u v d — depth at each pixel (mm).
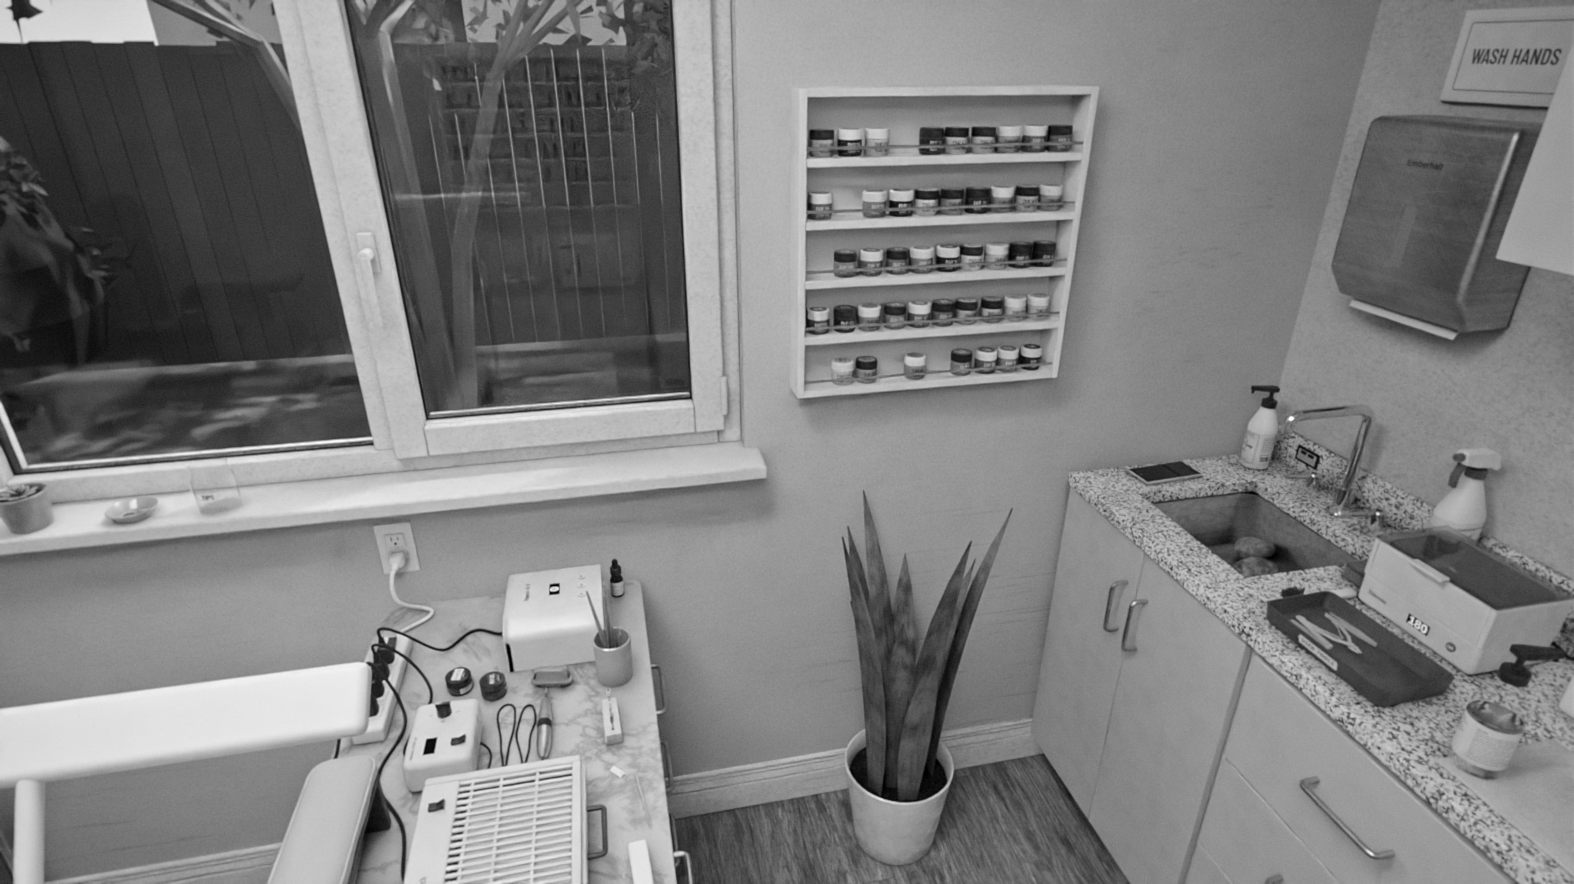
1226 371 1978
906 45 1520
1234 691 1511
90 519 1509
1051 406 1912
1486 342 1542
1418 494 1701
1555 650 1074
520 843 1143
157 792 1823
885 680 1991
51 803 1779
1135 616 1779
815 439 1815
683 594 1906
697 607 1929
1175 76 1653
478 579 1778
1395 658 1362
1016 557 2074
